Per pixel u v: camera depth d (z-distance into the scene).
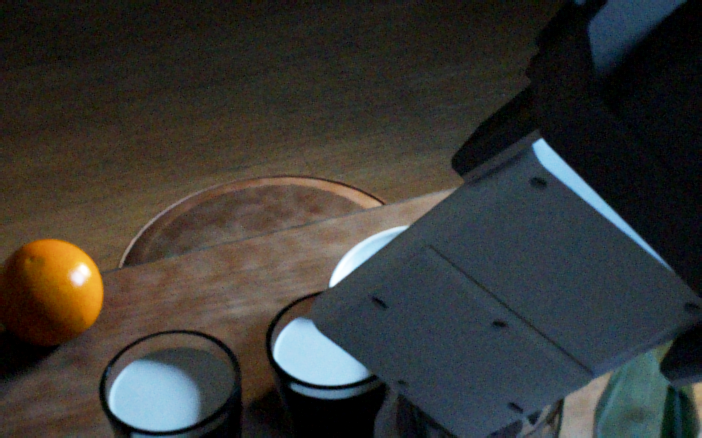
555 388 0.432
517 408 0.460
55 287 0.907
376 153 2.283
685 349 0.393
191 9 2.681
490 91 2.406
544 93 0.332
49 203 2.226
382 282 0.432
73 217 2.194
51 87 2.494
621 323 0.402
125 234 2.154
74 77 2.516
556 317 0.413
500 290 0.414
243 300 0.978
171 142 2.339
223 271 1.004
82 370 0.932
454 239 0.406
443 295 0.422
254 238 1.031
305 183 1.519
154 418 0.759
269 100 2.421
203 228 1.460
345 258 0.942
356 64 2.496
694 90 0.295
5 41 2.627
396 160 2.265
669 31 0.318
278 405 0.898
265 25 2.619
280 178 1.536
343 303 0.456
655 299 0.388
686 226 0.323
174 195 2.225
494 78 2.437
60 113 2.426
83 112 2.425
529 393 0.440
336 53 2.528
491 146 0.370
